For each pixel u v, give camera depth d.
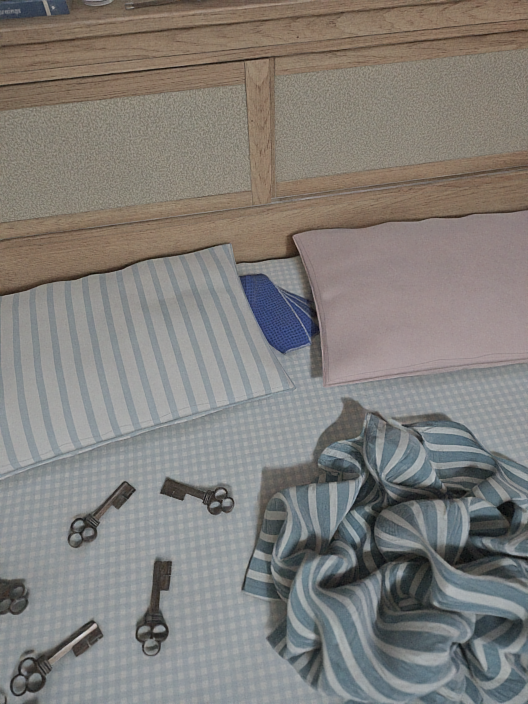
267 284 1.123
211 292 1.002
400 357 0.917
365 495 0.837
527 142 1.165
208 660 0.715
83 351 0.893
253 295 1.064
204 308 0.962
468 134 1.120
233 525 0.829
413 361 0.919
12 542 0.822
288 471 0.883
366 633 0.621
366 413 0.948
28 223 1.076
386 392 0.977
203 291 0.999
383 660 0.596
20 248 1.117
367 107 1.026
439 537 0.701
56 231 1.105
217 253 1.105
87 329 0.918
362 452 0.883
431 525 0.702
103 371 0.872
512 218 1.100
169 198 1.092
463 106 1.063
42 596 0.770
